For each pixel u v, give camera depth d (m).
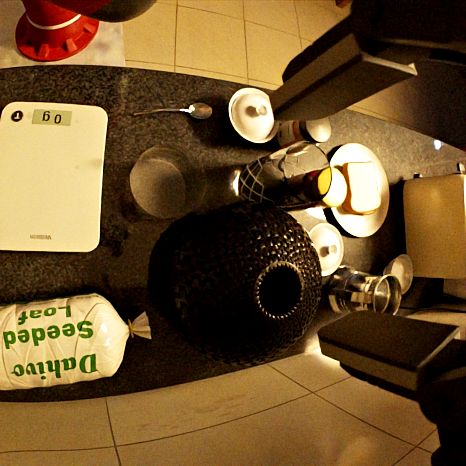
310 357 0.577
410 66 0.060
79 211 0.406
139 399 0.431
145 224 0.467
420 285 0.804
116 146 0.446
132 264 0.457
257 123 0.492
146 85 0.465
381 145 0.724
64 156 0.395
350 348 0.075
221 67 1.465
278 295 0.542
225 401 0.429
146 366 0.463
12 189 0.362
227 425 0.365
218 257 0.380
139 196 0.444
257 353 0.405
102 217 0.438
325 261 0.556
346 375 0.483
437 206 0.646
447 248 0.631
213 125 0.518
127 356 0.450
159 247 0.477
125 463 0.274
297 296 0.405
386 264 0.725
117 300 0.446
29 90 0.379
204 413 0.396
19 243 0.367
